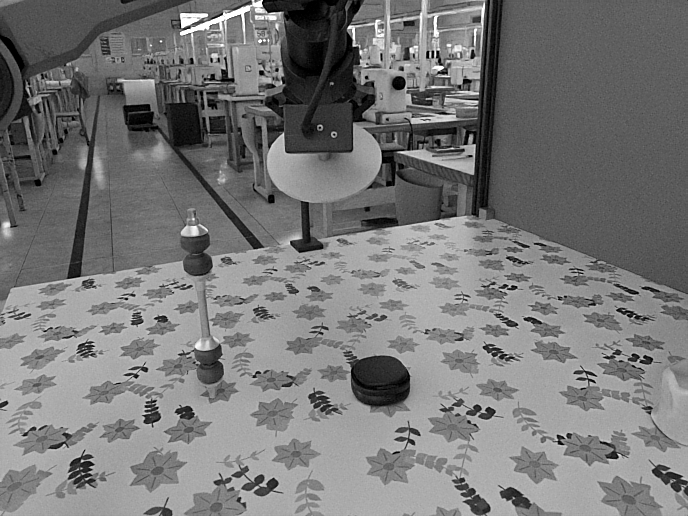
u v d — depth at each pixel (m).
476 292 0.958
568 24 1.076
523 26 1.189
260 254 1.169
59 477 0.550
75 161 6.482
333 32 0.450
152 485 0.537
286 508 0.506
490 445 0.582
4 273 3.035
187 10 20.590
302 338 0.813
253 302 0.938
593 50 1.031
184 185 5.097
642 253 1.001
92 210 4.300
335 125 0.502
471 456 0.566
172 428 0.620
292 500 0.515
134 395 0.683
